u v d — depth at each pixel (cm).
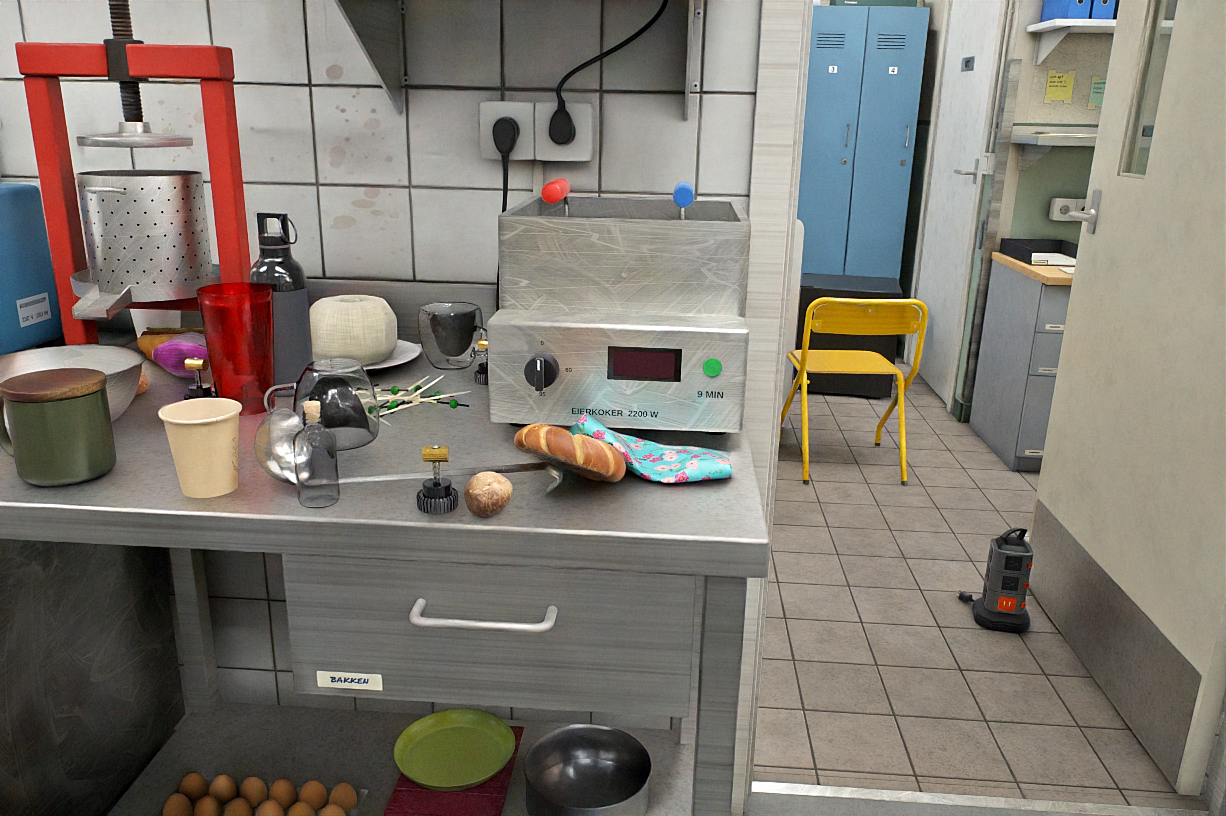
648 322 107.5
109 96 147.1
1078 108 370.0
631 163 144.3
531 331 107.0
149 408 118.6
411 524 87.5
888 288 435.8
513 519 88.6
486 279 151.4
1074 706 213.1
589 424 96.3
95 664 150.3
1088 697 216.5
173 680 174.6
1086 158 375.3
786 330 155.1
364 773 157.5
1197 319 184.7
